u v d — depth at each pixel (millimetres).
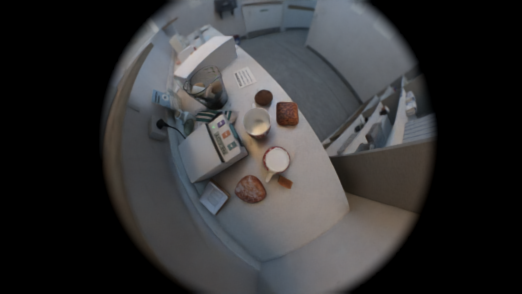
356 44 718
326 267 134
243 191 324
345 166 431
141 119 175
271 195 367
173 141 351
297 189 371
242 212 353
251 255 298
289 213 353
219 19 942
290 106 381
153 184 158
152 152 206
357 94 1396
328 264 142
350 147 458
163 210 144
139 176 116
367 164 271
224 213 349
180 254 86
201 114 327
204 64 325
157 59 273
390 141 168
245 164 386
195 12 526
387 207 161
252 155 392
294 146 398
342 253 154
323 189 368
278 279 155
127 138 102
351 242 172
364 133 472
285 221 346
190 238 160
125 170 74
